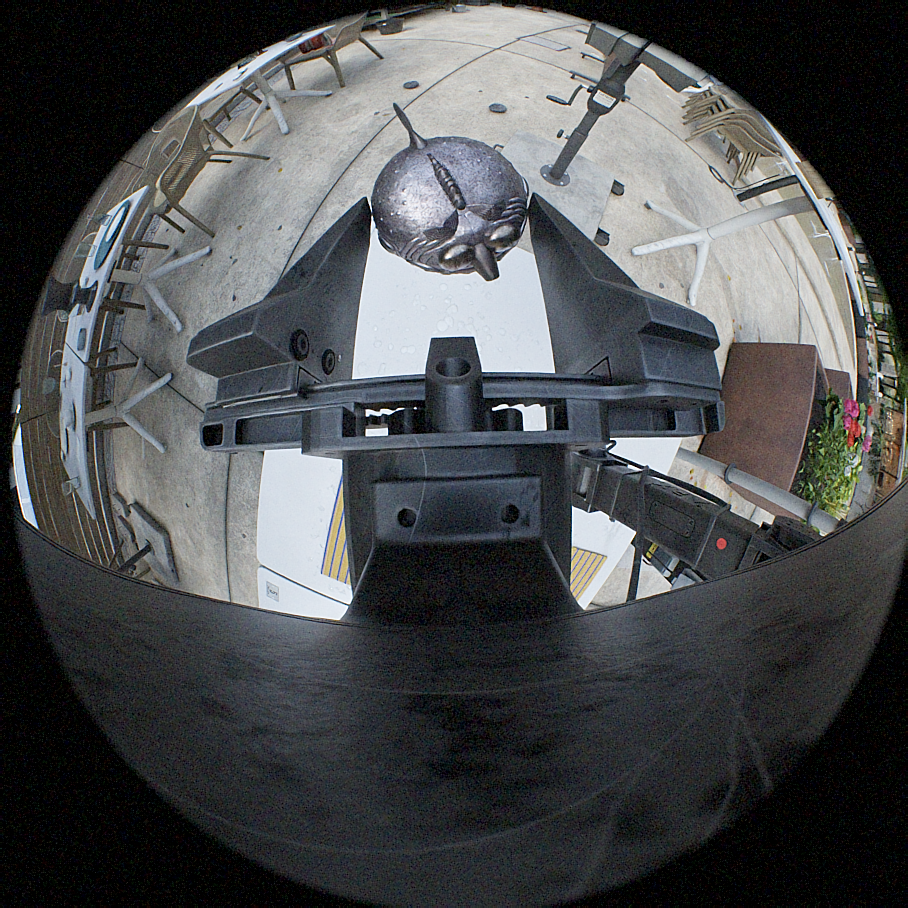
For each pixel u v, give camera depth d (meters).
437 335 0.402
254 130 0.520
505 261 0.373
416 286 0.379
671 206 0.876
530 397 0.057
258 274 0.927
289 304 0.053
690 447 1.271
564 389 0.057
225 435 0.066
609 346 0.063
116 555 1.091
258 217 0.822
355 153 0.769
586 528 0.503
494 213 0.072
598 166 0.769
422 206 0.069
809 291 0.902
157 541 1.188
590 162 0.763
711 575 0.161
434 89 0.604
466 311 0.394
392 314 0.388
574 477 0.331
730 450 1.026
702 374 0.050
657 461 0.475
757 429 0.865
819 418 0.596
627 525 0.258
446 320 0.395
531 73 0.507
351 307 0.088
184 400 1.049
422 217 0.072
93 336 0.568
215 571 1.347
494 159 0.060
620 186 0.808
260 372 0.059
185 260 0.714
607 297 0.057
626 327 0.054
